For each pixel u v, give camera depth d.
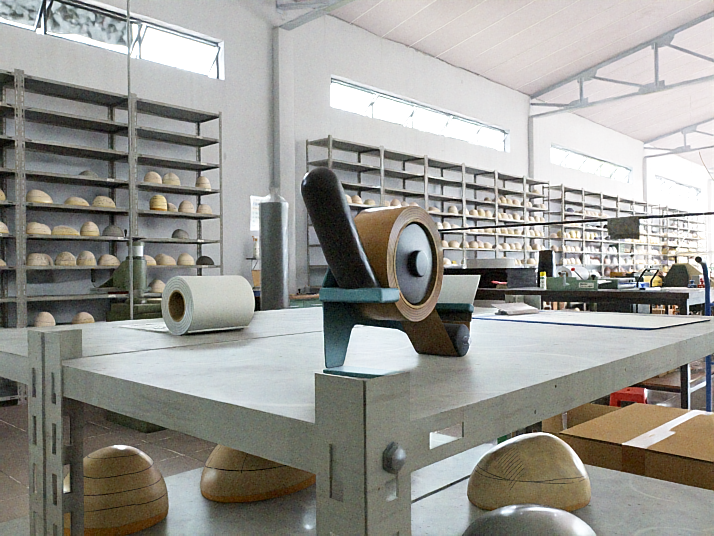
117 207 6.544
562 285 5.154
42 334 0.641
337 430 0.352
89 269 6.323
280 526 0.982
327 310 0.543
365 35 9.397
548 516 0.800
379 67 9.625
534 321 1.016
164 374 0.549
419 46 10.209
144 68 6.781
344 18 9.003
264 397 0.444
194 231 7.216
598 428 1.487
